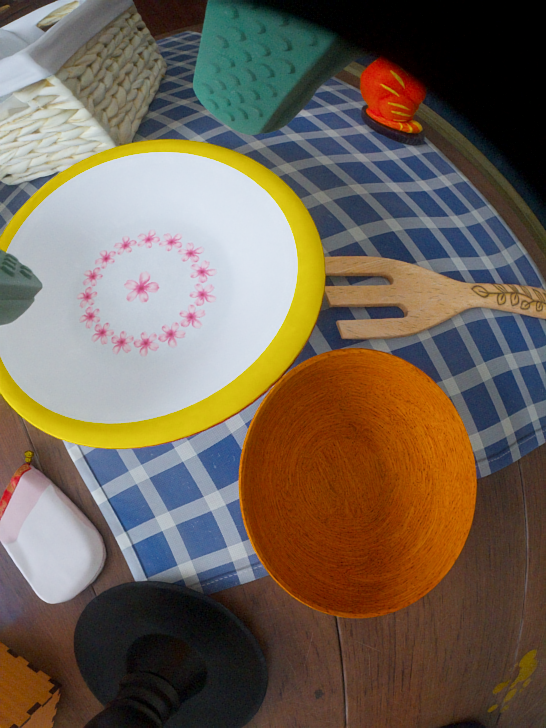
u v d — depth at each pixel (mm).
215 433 176
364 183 61
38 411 177
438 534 94
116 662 257
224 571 194
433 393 74
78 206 139
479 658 101
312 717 182
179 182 107
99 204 138
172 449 192
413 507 111
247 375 119
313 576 136
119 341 182
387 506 125
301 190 91
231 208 104
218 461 180
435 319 79
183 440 187
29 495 246
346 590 126
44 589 263
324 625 168
